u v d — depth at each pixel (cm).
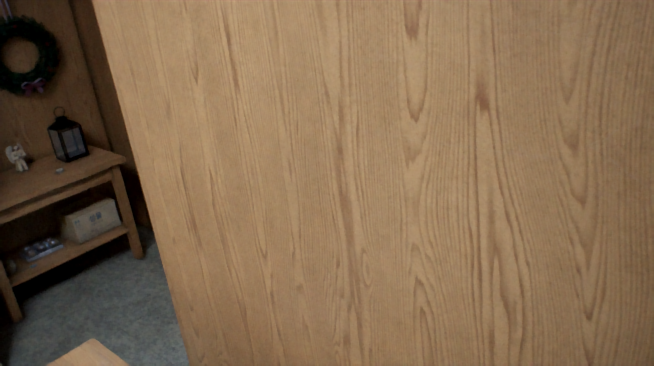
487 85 70.6
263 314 125.8
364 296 100.9
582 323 74.0
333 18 82.7
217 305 138.4
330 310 109.0
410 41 75.6
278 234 111.1
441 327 91.1
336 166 93.5
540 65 65.4
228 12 97.2
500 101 70.3
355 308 103.8
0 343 288.8
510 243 76.8
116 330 287.5
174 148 125.0
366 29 79.6
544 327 78.1
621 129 62.1
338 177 94.2
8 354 280.2
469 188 77.9
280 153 101.7
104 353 150.0
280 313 121.0
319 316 112.1
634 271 66.9
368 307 101.2
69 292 323.9
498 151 73.0
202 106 112.2
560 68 64.0
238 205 116.6
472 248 81.3
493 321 83.7
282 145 100.6
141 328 286.7
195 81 110.7
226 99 106.3
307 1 84.8
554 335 77.5
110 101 353.5
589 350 74.8
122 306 305.7
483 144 74.0
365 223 93.9
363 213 93.4
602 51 60.5
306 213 103.1
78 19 342.4
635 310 68.6
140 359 265.8
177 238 139.4
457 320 88.3
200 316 146.7
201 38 104.6
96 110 361.3
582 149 65.7
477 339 87.0
